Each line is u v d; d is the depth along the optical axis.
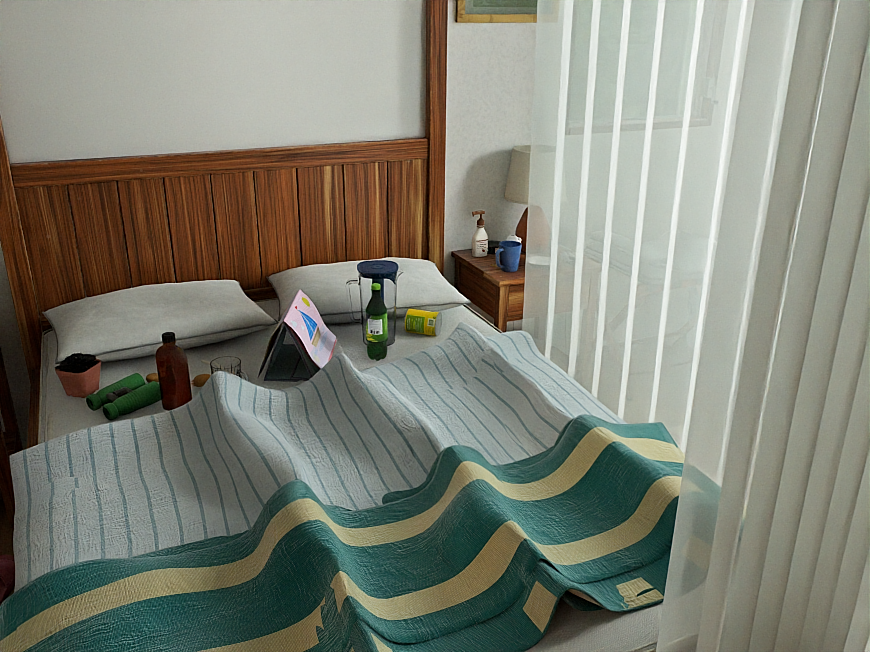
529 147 3.071
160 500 1.643
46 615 1.312
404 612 1.337
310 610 1.321
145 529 1.554
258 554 1.445
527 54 2.976
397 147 2.819
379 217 2.897
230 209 2.664
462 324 2.333
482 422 1.958
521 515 1.560
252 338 2.442
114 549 1.496
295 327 2.125
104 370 2.221
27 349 2.542
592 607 1.356
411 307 2.520
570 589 1.301
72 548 1.491
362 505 1.629
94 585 1.355
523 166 2.926
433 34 2.713
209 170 2.582
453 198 3.068
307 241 2.817
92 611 1.308
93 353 2.156
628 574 1.438
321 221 2.811
